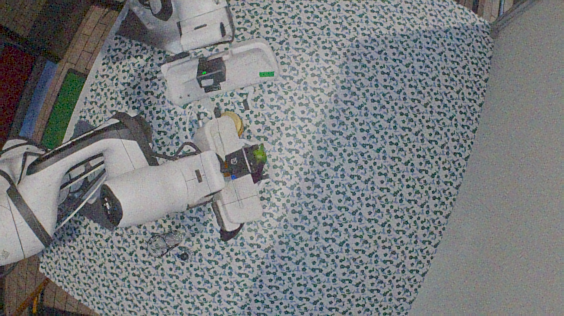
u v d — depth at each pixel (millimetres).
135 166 563
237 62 583
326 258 1006
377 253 1008
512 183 724
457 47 1033
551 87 631
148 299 995
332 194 1012
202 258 1002
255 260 1003
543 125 644
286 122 1018
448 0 1040
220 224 615
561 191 517
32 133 1777
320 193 1012
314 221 1009
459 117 1025
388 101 1023
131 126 545
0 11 999
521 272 562
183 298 996
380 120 1021
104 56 1020
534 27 749
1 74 1784
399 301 1003
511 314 532
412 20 1034
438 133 1022
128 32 1014
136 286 996
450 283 841
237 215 625
